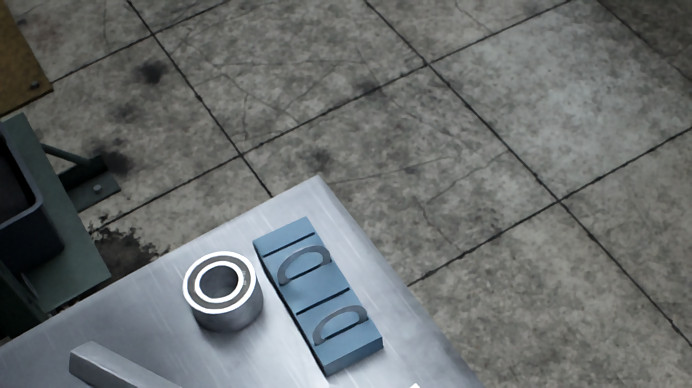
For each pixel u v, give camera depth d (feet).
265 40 7.334
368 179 6.598
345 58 7.224
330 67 7.171
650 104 7.011
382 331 2.607
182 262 2.720
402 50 7.273
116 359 2.523
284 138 6.792
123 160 6.691
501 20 7.469
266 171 6.632
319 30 7.392
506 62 7.215
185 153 6.721
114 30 7.423
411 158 6.699
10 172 5.031
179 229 6.371
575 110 6.962
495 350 5.913
